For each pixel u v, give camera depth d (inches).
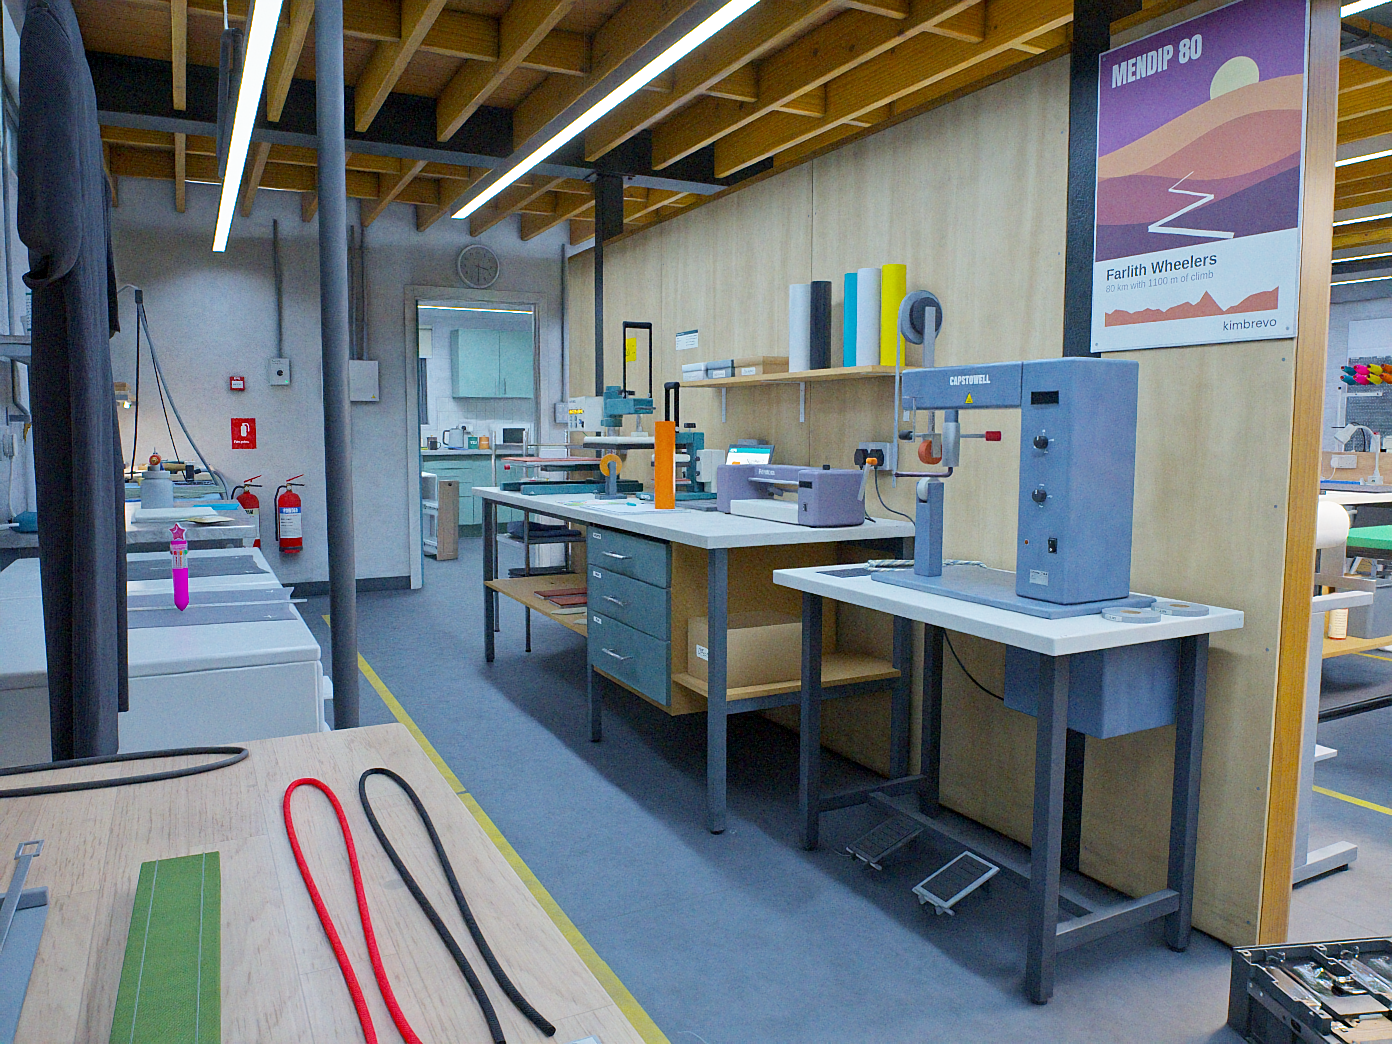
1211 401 83.66
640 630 123.70
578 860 102.15
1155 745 89.97
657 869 100.12
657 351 180.56
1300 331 77.26
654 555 118.22
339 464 41.33
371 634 213.88
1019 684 86.86
